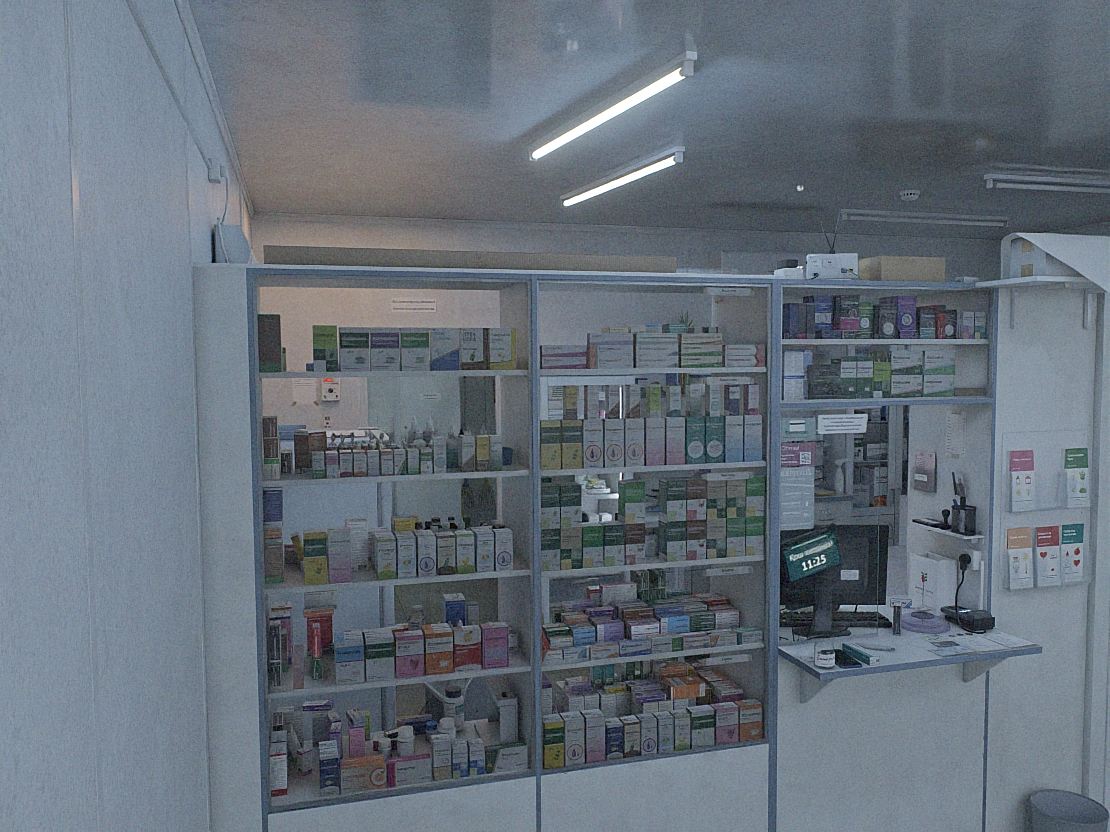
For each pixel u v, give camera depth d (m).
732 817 2.875
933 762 3.084
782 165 4.139
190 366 2.236
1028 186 4.431
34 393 0.925
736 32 2.442
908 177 4.437
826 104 3.144
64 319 1.050
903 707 3.035
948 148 3.823
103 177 1.282
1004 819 3.185
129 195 1.478
